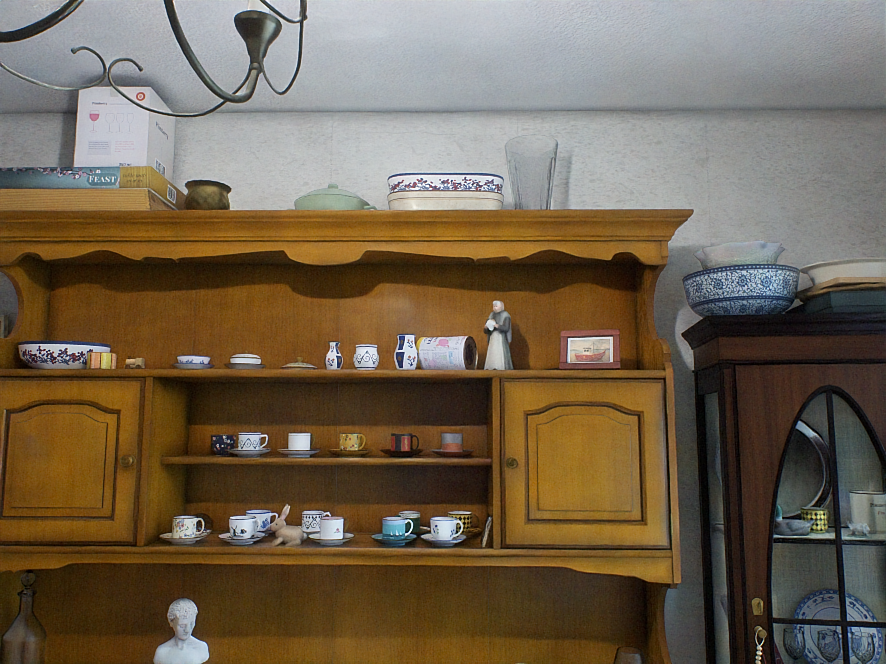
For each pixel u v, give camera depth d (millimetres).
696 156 2090
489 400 1853
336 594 1931
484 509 1952
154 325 2034
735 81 1930
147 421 1737
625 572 1674
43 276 2015
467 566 1934
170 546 1705
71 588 1946
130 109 1901
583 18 1634
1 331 2034
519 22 1651
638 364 1977
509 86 1963
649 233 1758
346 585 1934
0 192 1787
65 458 1729
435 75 1903
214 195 1832
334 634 1918
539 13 1615
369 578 1935
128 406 1741
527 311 2019
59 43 1750
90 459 1728
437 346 1857
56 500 1717
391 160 2106
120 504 1712
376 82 1943
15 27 1680
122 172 1797
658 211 1727
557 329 2011
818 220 2059
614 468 1702
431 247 1779
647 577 1672
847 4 1576
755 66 1849
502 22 1651
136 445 1729
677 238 2060
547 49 1769
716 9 1597
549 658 1900
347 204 1871
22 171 1808
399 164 2104
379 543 1759
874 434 1598
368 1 1571
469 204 1764
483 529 1774
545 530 1686
